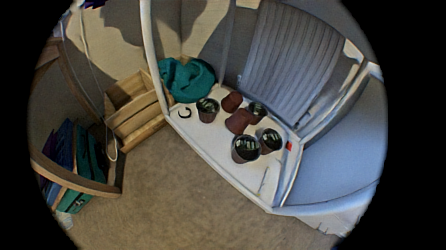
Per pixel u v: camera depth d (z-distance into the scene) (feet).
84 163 0.725
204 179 1.399
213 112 1.309
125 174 1.256
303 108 1.152
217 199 1.220
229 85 2.335
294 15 0.467
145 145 1.637
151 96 1.508
